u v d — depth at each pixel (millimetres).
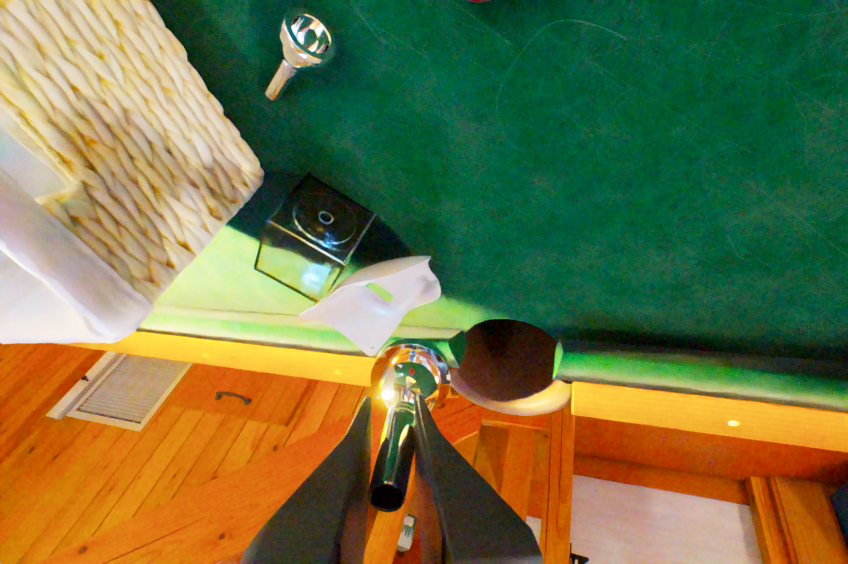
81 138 270
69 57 267
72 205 261
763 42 250
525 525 100
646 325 439
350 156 382
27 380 2161
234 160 387
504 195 370
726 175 310
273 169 417
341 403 1734
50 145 255
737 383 404
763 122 280
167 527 1479
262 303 599
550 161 337
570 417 1498
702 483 2139
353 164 388
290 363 605
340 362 565
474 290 468
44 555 1503
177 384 1977
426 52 302
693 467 2137
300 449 1603
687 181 321
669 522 2057
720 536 1980
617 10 257
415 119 341
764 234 335
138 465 1700
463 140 343
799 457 1847
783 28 243
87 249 264
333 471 117
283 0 302
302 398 1789
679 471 2198
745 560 1900
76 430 1891
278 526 98
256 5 309
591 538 2069
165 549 1426
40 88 250
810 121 273
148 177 310
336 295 419
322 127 368
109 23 290
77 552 1474
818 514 1859
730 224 336
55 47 259
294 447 1613
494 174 358
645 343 458
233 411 1780
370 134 361
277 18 312
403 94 329
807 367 396
